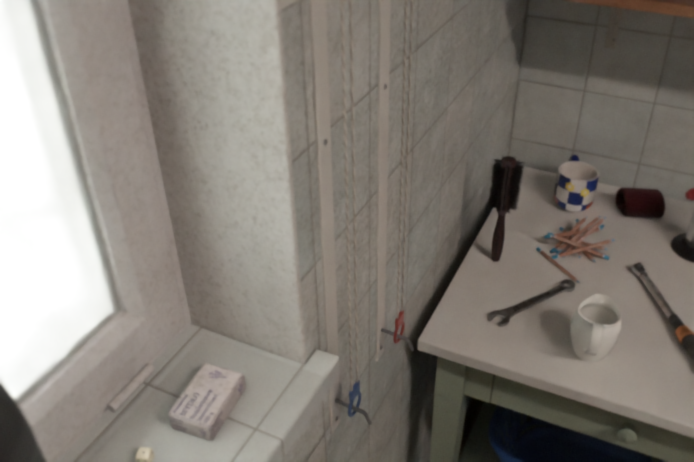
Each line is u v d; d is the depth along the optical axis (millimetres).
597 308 1164
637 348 1180
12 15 557
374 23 785
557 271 1357
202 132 711
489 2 1212
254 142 686
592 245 1367
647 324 1228
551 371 1143
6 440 446
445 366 1259
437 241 1291
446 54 1058
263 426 766
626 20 1423
